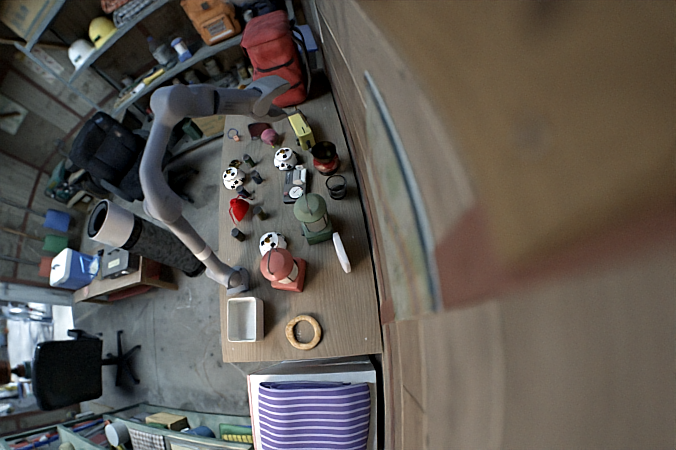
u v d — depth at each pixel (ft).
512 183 0.170
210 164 6.514
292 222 2.720
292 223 2.719
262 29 1.668
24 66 2.365
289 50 1.912
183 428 5.385
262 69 2.163
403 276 1.056
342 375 2.773
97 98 4.391
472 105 0.182
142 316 6.721
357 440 2.444
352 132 1.924
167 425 4.987
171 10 2.684
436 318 0.711
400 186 0.806
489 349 0.383
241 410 5.521
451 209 0.473
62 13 1.802
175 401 6.114
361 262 2.465
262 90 1.331
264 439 2.705
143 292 6.358
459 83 0.184
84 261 5.313
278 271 2.090
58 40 2.270
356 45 0.743
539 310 0.225
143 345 6.621
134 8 2.007
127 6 1.900
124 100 4.133
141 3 1.953
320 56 2.839
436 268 0.623
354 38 0.721
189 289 6.231
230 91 1.210
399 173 0.772
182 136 6.701
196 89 1.053
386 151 0.867
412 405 1.124
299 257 2.660
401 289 1.141
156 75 3.731
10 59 2.032
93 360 4.853
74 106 4.262
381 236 1.642
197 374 5.949
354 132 1.792
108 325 7.278
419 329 0.929
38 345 3.295
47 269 6.651
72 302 8.384
